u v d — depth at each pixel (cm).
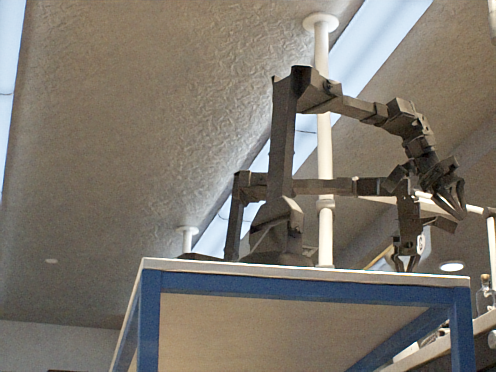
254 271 134.1
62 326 821.3
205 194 552.9
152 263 131.7
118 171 523.7
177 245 632.3
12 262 667.5
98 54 410.9
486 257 604.7
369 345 171.2
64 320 807.2
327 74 375.6
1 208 574.2
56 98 447.2
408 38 398.2
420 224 207.8
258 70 423.6
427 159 195.7
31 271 685.6
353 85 423.5
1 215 584.8
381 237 578.8
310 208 572.1
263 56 412.6
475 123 469.2
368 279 136.8
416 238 201.6
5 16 372.4
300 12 381.2
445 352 179.2
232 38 399.3
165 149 498.0
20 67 420.6
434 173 199.4
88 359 816.8
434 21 386.0
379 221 584.6
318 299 135.6
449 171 193.1
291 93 172.1
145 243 629.1
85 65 419.4
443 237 570.6
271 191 165.4
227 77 429.3
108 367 818.8
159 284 130.8
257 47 405.8
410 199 206.4
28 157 507.2
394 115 190.0
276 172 166.3
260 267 134.5
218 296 143.1
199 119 466.9
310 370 190.1
